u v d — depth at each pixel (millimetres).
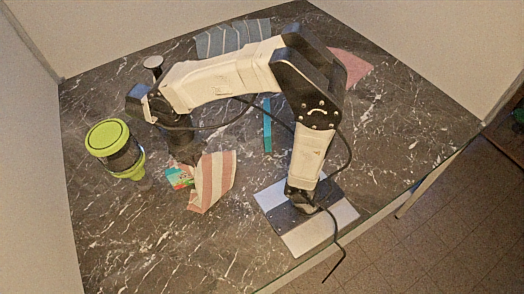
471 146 1776
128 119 890
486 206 1497
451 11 778
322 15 1288
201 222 666
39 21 858
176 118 483
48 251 510
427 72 965
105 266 596
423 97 921
